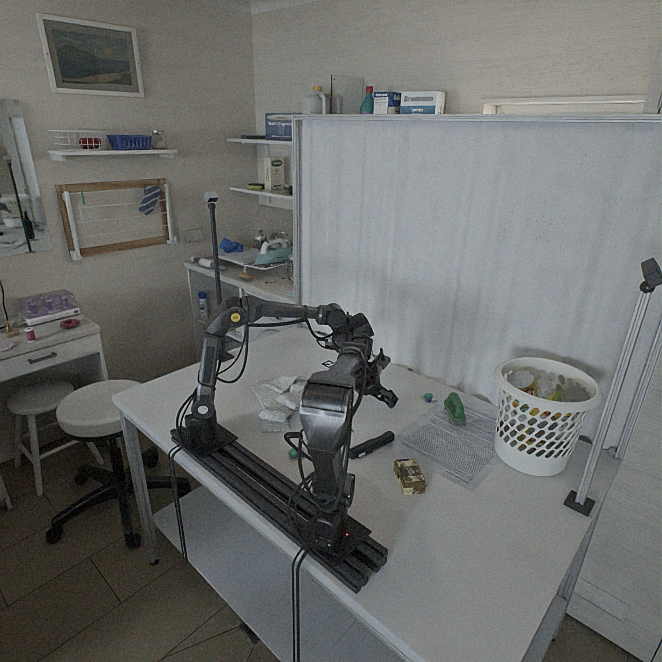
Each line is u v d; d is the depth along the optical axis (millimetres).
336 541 980
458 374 1711
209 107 2796
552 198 1307
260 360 1885
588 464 1132
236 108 2934
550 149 1279
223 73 2801
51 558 1953
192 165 2822
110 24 2268
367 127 1658
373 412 1556
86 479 2341
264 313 1199
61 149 2184
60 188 2315
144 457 2354
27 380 2470
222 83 2814
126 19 2329
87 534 2072
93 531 2088
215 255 1714
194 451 1277
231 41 2780
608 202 1222
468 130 1427
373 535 1084
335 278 1984
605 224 1244
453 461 1334
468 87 2081
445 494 1212
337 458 825
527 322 1458
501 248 1461
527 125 1309
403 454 1357
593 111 1894
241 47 2840
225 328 1170
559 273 1363
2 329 2173
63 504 2231
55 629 1680
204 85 2733
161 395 1623
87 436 1860
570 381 1438
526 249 1399
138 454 1714
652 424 1377
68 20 2137
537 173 1323
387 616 904
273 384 1676
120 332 2784
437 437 1437
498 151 1383
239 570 1662
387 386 1717
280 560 1704
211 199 1626
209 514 1899
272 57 2812
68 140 2291
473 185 1462
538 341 1466
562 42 1794
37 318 2216
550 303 1406
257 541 1780
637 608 1572
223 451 1326
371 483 1243
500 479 1269
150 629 1688
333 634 1459
